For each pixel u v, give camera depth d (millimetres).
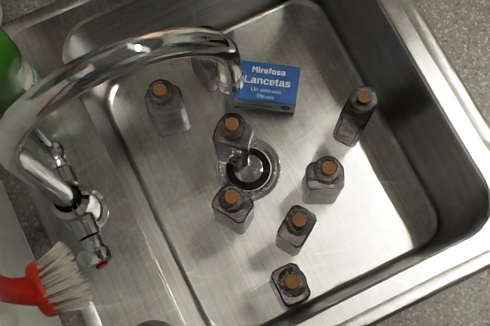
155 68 1072
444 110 871
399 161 1034
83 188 775
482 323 815
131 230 843
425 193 1021
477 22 899
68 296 515
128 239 840
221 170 1033
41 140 770
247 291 994
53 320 796
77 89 513
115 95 1064
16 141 545
